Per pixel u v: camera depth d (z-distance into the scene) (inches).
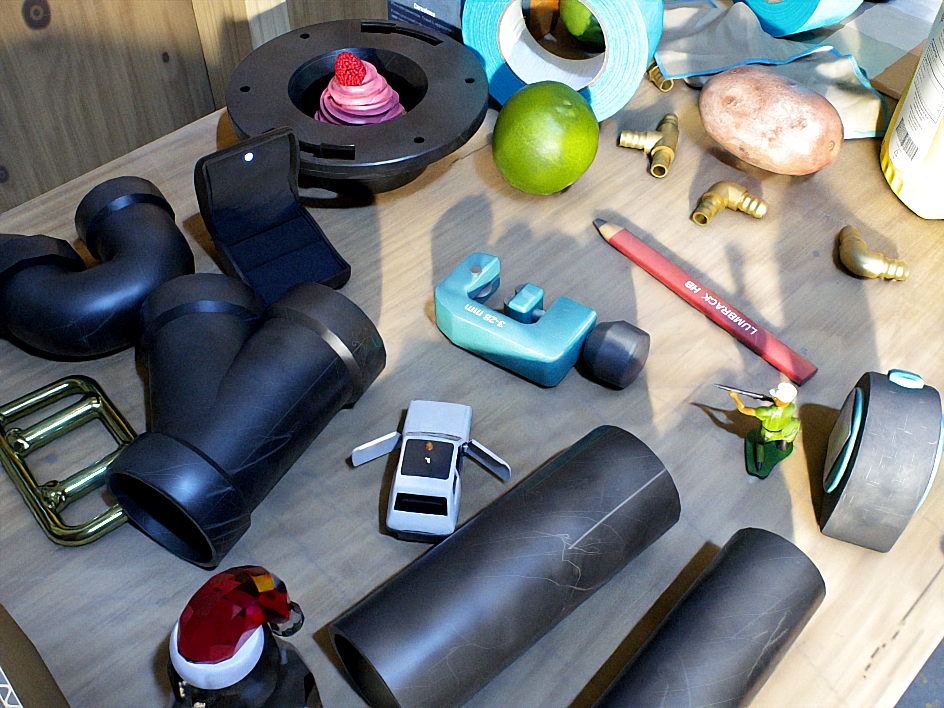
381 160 22.65
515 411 20.34
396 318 22.16
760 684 15.21
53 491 18.27
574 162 23.52
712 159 26.38
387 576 17.69
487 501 18.81
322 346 18.40
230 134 26.94
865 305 22.60
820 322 22.21
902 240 24.18
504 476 18.82
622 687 14.76
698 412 20.37
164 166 25.93
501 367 21.17
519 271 23.27
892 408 17.03
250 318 19.34
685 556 18.03
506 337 20.31
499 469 18.82
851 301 22.68
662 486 16.75
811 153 24.25
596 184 25.59
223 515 16.37
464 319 20.72
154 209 21.86
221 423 16.93
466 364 21.22
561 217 24.65
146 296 20.48
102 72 29.93
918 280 23.20
